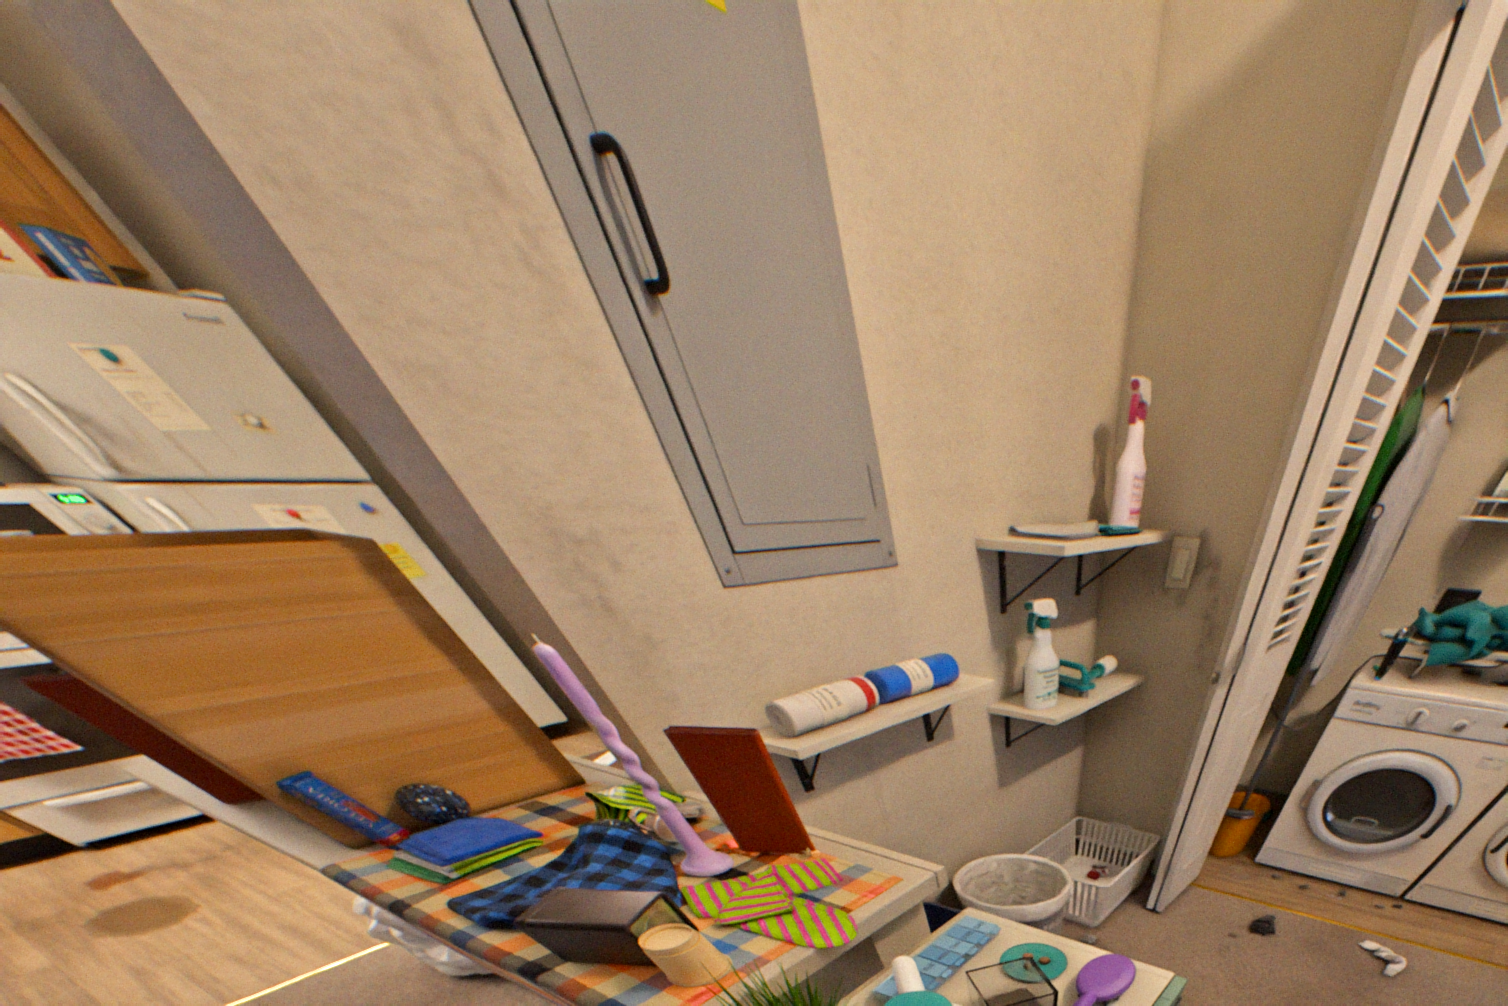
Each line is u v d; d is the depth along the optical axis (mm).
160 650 497
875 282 669
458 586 2420
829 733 849
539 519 545
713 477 634
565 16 412
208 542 570
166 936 1758
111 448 1694
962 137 664
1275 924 1967
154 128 353
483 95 408
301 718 580
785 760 924
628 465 577
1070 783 1916
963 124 657
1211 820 1789
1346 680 2103
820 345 650
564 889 506
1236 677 1220
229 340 1752
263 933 1781
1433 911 2053
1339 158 809
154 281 1914
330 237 389
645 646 674
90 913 1831
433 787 657
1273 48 765
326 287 398
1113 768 1866
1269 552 1017
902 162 629
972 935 683
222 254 406
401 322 429
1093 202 845
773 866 641
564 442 531
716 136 502
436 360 450
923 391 786
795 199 567
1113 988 613
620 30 434
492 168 426
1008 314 829
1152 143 866
